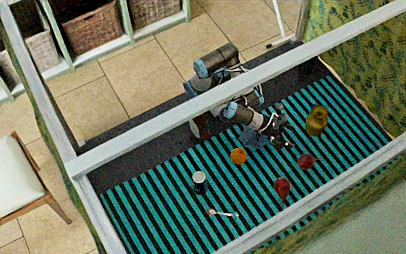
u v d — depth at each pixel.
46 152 2.827
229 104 1.692
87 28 2.955
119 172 1.940
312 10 2.135
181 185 1.907
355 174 0.917
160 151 1.993
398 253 0.280
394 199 0.300
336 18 1.987
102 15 2.938
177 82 3.108
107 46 3.169
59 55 3.133
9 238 2.523
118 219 1.827
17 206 2.152
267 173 1.934
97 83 3.110
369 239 0.286
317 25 2.148
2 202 2.121
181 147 2.003
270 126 1.716
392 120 1.962
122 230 1.802
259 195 1.881
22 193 2.163
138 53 3.248
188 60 3.209
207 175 1.931
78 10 3.266
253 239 0.849
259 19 3.419
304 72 2.145
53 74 3.060
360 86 2.073
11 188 2.161
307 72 2.189
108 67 3.183
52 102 1.673
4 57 2.746
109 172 1.939
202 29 3.366
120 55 3.240
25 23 3.199
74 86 3.099
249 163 1.958
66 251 2.490
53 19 2.702
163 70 3.164
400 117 1.909
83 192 0.893
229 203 1.863
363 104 3.008
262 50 3.255
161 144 2.011
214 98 0.990
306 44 1.071
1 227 2.557
